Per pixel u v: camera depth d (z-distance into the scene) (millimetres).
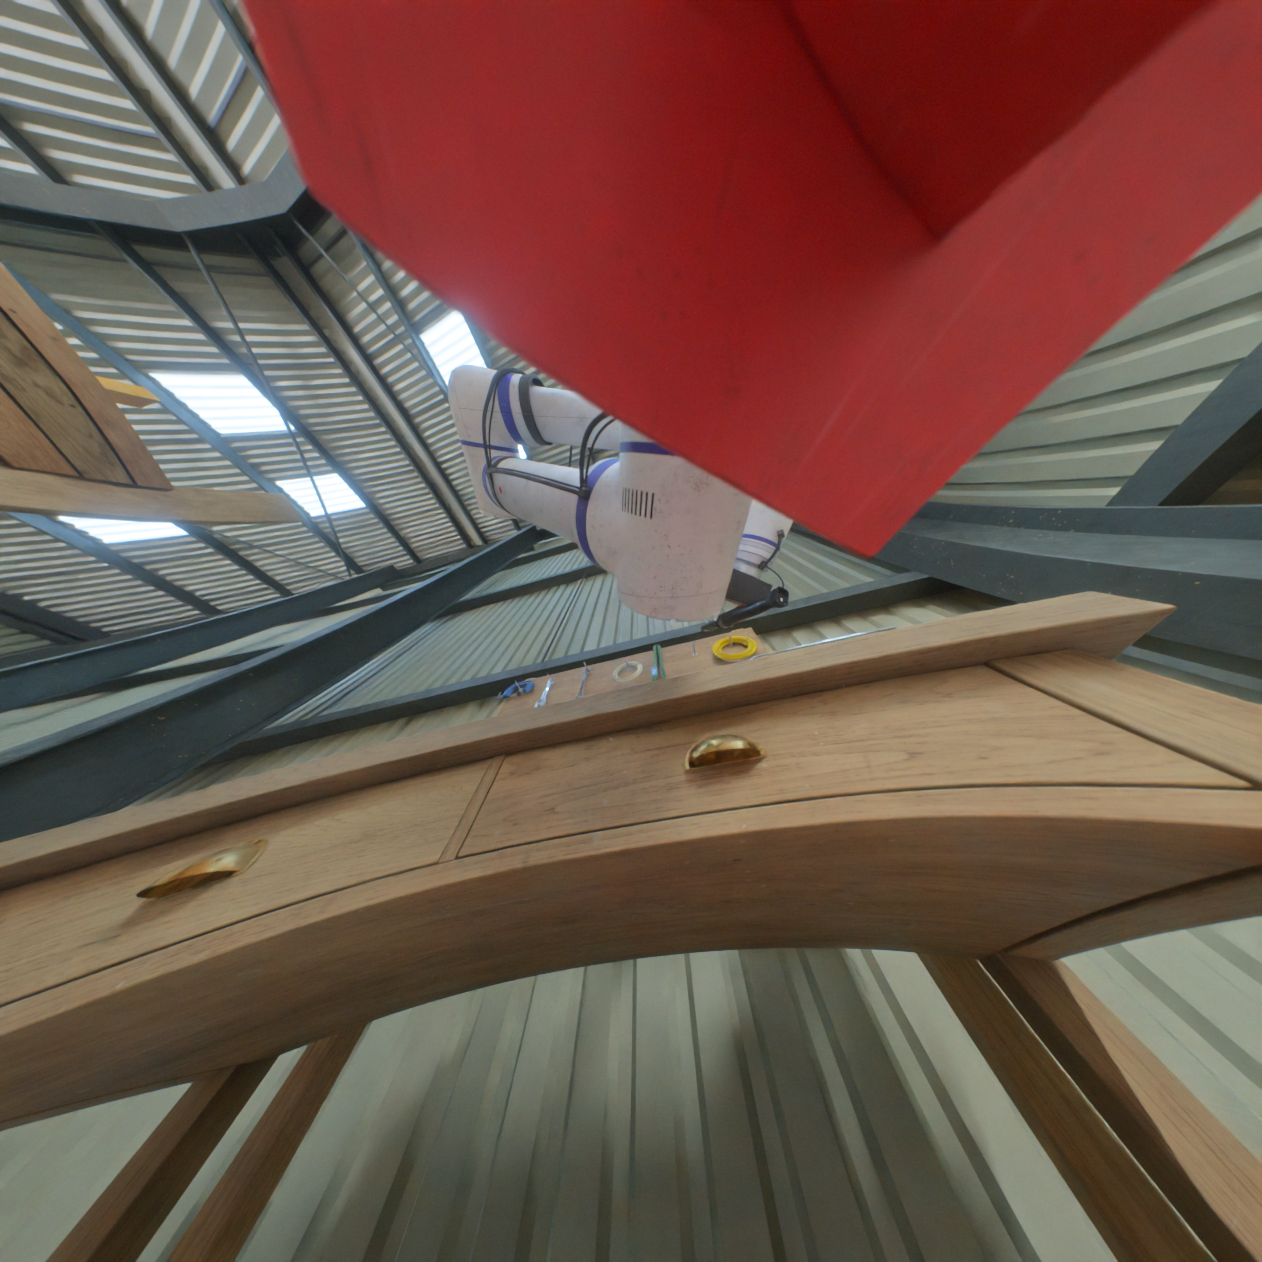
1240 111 93
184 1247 620
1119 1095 409
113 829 474
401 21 78
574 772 363
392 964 444
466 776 409
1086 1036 430
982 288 99
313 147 85
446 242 89
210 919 359
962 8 69
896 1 71
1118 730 271
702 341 99
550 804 335
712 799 290
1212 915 314
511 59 79
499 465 553
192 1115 614
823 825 253
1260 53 90
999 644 329
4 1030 347
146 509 3080
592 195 85
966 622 345
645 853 283
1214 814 229
